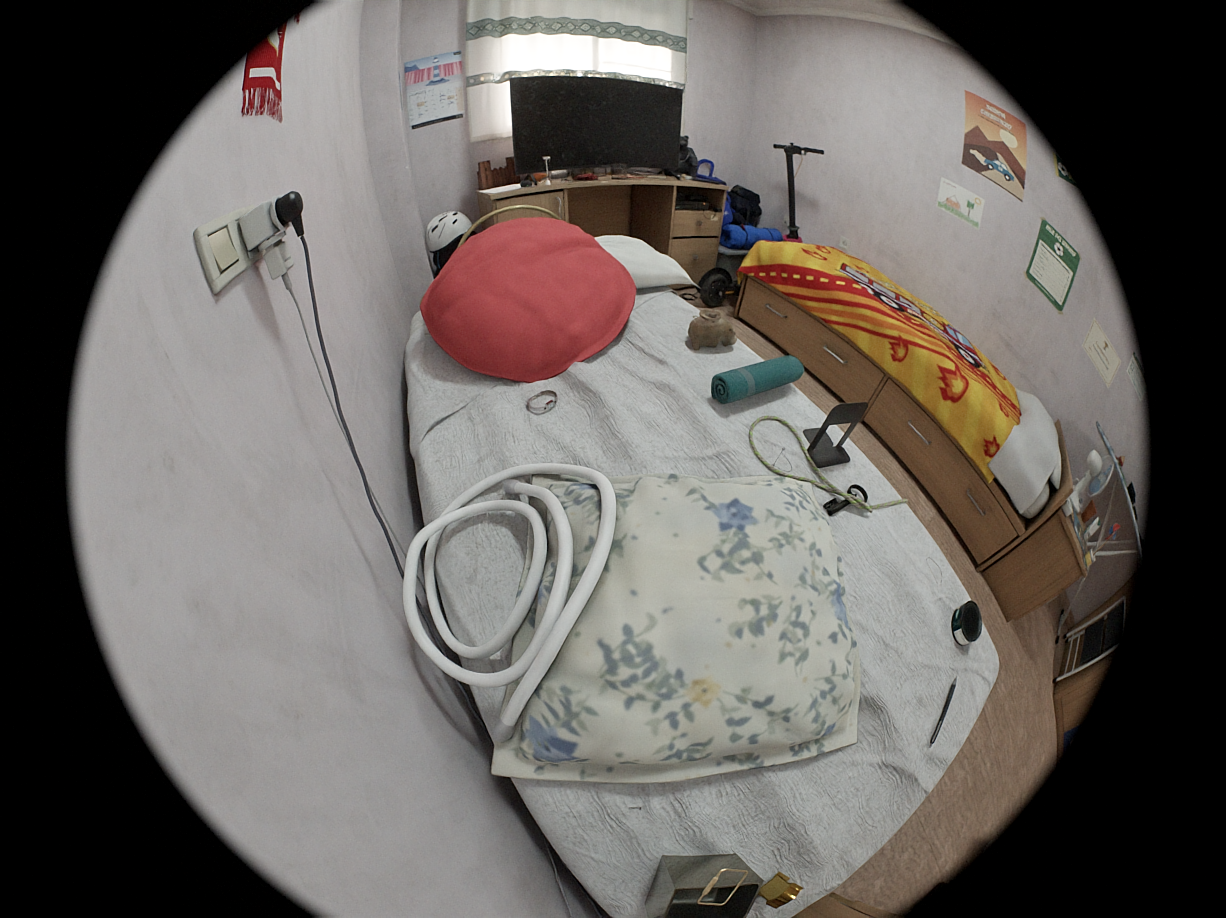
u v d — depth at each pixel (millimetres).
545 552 399
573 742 246
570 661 288
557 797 264
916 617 364
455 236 1294
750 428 626
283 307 280
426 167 1170
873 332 1047
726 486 432
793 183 1422
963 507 836
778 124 1383
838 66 631
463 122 1054
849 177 1237
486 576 452
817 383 1450
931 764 189
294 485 263
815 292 1232
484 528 501
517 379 705
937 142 528
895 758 221
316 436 343
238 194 117
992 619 623
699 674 268
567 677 283
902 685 306
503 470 535
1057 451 417
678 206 1563
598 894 162
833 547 377
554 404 659
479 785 304
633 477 512
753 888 110
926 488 1013
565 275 666
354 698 208
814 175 1451
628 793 269
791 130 1339
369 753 173
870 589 419
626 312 790
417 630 327
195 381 117
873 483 549
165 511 72
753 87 1268
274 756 73
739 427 636
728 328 758
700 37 871
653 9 624
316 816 62
